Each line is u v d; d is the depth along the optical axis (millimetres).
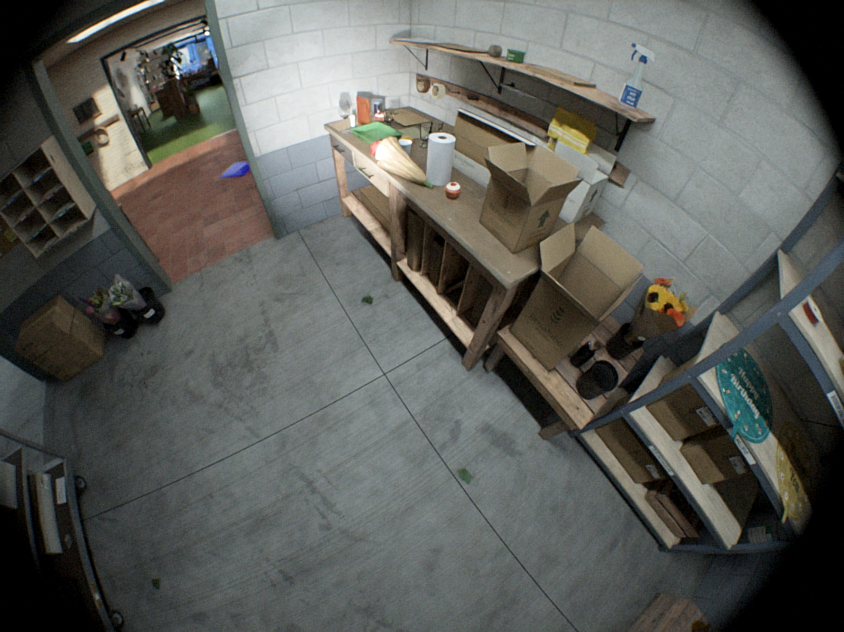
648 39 613
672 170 835
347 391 1644
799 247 443
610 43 751
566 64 979
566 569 1010
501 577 1026
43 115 625
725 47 383
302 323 1914
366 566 1074
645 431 951
